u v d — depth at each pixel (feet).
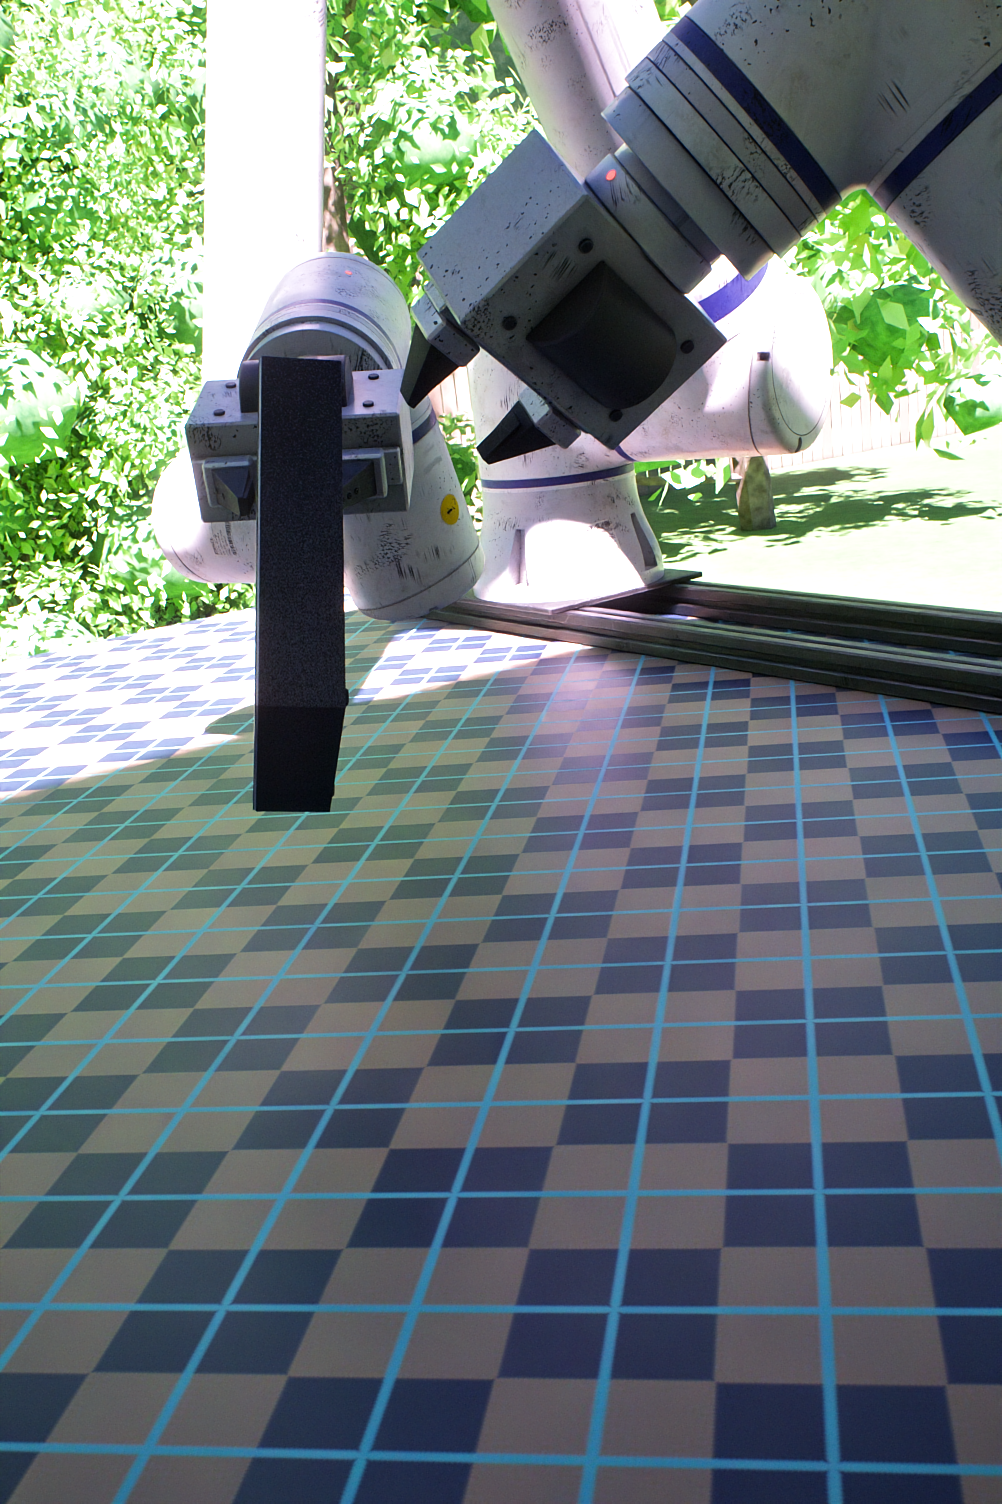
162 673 5.068
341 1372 1.530
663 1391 1.450
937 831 2.818
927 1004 2.156
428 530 3.335
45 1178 1.966
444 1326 1.582
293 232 3.531
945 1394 1.404
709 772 3.327
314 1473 1.397
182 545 3.650
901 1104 1.904
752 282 4.241
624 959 2.422
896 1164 1.776
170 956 2.650
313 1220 1.801
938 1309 1.520
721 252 2.037
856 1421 1.383
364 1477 1.385
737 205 1.987
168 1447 1.453
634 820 3.072
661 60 1.992
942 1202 1.694
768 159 1.959
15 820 3.576
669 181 1.983
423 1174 1.872
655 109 1.974
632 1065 2.081
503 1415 1.443
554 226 1.982
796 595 4.643
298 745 2.216
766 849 2.828
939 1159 1.776
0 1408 1.536
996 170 1.901
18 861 3.270
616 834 3.003
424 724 4.015
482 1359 1.525
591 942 2.502
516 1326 1.569
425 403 3.282
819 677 3.939
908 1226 1.658
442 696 4.298
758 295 4.275
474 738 3.822
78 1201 1.902
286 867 3.035
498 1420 1.437
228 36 3.481
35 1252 1.802
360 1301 1.639
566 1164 1.857
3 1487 1.425
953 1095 1.910
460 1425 1.437
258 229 3.501
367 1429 1.446
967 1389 1.407
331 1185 1.871
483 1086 2.071
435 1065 2.146
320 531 2.198
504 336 2.079
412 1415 1.457
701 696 3.971
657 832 2.987
